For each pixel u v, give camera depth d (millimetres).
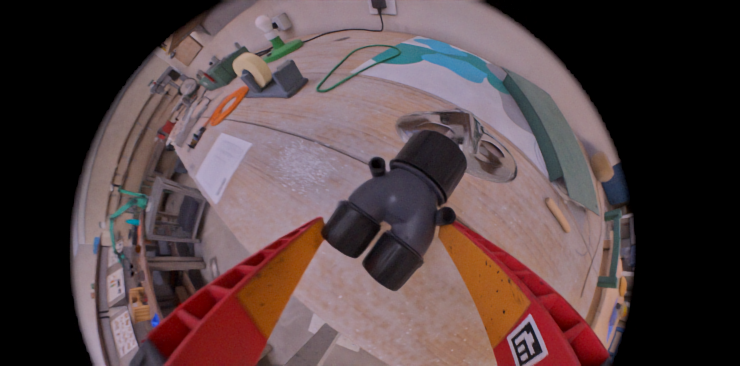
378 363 1019
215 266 1388
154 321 501
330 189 172
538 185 114
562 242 102
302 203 178
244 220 198
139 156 875
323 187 174
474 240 60
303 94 191
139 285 702
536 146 108
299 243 79
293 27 181
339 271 167
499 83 112
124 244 1189
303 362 501
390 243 90
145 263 656
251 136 208
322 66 189
